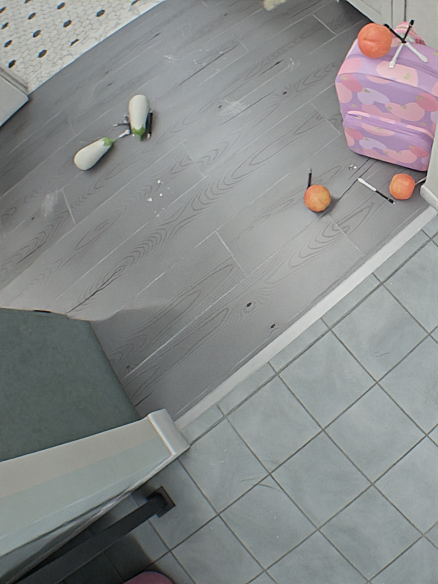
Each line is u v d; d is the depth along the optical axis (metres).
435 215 1.167
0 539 0.294
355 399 0.927
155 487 0.772
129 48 1.435
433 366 0.974
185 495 0.773
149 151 1.223
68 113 1.282
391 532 0.771
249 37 1.464
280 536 0.749
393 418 0.909
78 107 1.296
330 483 0.823
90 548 0.482
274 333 0.994
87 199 1.131
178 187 1.170
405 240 1.128
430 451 0.872
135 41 1.453
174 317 0.990
